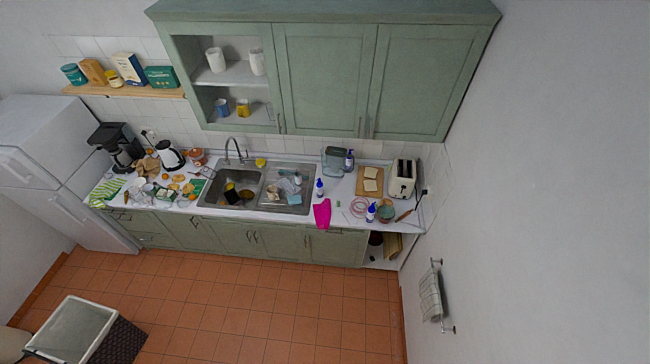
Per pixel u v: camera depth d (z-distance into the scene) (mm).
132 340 2053
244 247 2388
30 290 2419
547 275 740
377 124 1535
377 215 1868
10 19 1628
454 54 1197
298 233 2056
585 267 629
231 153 2278
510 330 877
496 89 1062
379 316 2285
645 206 514
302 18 1143
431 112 1435
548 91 785
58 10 1553
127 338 1993
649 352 491
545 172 774
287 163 2214
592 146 633
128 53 1632
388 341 2165
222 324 2282
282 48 1259
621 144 567
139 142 2249
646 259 507
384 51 1215
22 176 1695
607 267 578
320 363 2084
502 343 914
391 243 2411
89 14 1549
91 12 1539
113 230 2364
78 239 2525
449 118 1440
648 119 520
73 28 1624
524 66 901
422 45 1184
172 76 1655
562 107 730
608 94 603
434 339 1516
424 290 1535
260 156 2264
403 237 2268
